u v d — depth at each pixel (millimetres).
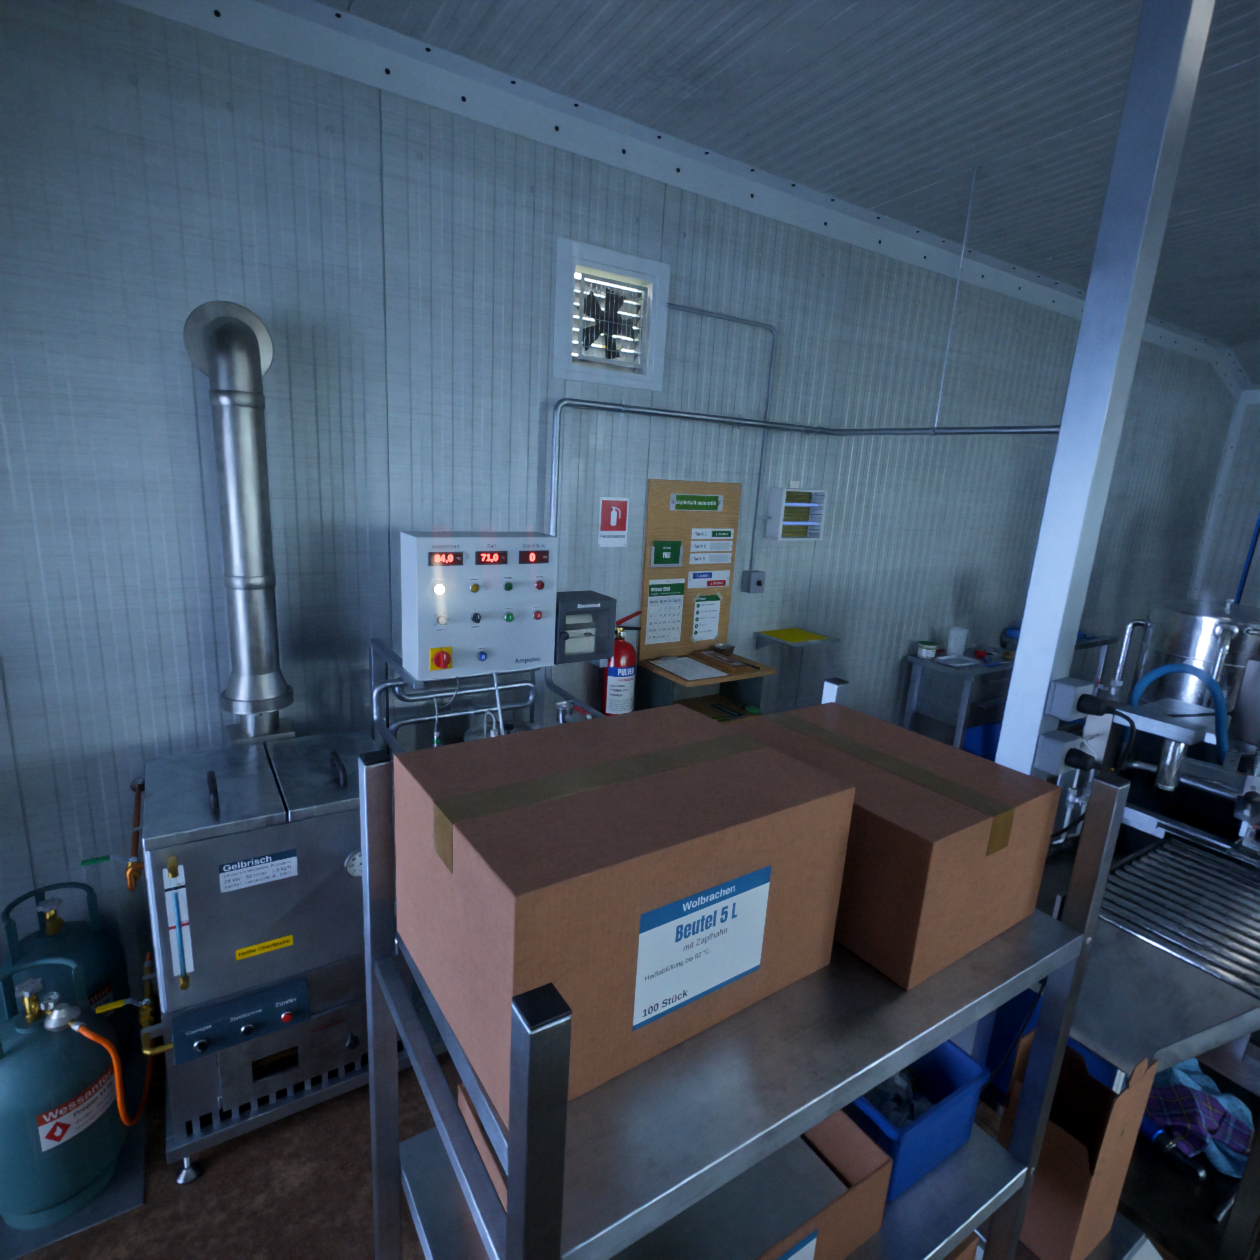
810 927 759
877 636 3978
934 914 758
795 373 3206
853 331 3343
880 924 785
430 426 2390
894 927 770
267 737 2148
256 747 2098
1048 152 2560
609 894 578
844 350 3337
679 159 2655
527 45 2044
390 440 2331
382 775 789
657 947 625
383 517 2376
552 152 2400
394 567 2434
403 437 2351
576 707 2380
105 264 1850
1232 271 3730
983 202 2991
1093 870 869
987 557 4392
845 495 3572
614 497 2841
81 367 1872
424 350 2324
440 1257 819
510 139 2318
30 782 2019
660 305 2748
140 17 1780
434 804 659
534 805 666
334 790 1861
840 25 1915
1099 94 2194
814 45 2002
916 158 2631
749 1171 913
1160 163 1241
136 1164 1826
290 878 1780
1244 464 5867
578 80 2204
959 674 3873
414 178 2194
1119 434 1383
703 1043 678
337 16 1933
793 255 3048
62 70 1726
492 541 1949
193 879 1657
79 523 1944
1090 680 5573
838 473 3508
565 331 2564
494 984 573
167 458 2017
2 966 1889
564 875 555
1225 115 2288
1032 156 2588
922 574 4069
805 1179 907
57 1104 1598
